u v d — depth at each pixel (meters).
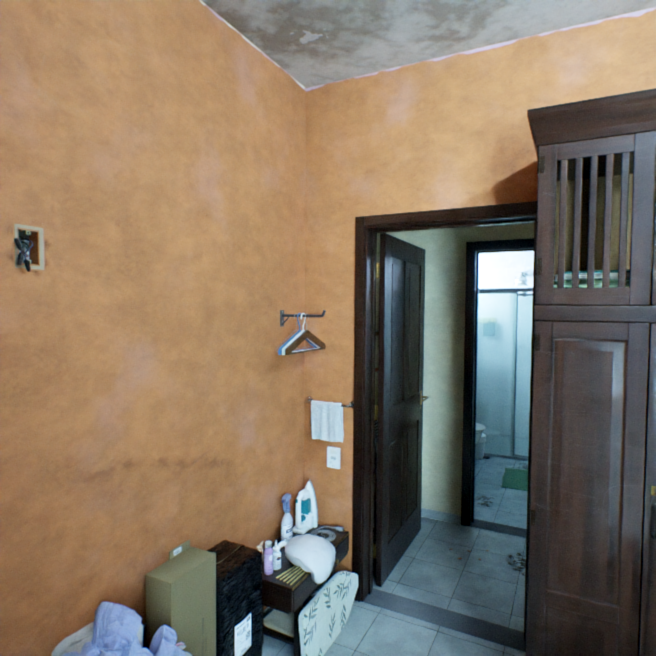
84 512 1.555
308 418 2.820
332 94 2.679
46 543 1.444
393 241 2.865
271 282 2.489
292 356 2.696
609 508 1.626
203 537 2.071
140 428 1.750
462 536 3.487
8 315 1.329
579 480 1.665
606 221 1.604
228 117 2.147
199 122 1.983
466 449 3.631
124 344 1.678
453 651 2.314
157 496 1.831
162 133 1.807
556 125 1.644
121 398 1.672
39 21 1.385
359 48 2.328
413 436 3.359
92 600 1.590
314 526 2.675
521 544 3.375
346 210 2.664
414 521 3.418
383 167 2.557
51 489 1.453
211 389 2.092
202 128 2.000
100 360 1.594
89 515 1.572
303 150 2.746
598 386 1.629
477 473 4.828
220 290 2.129
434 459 3.758
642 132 1.547
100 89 1.567
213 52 2.048
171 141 1.848
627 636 1.613
